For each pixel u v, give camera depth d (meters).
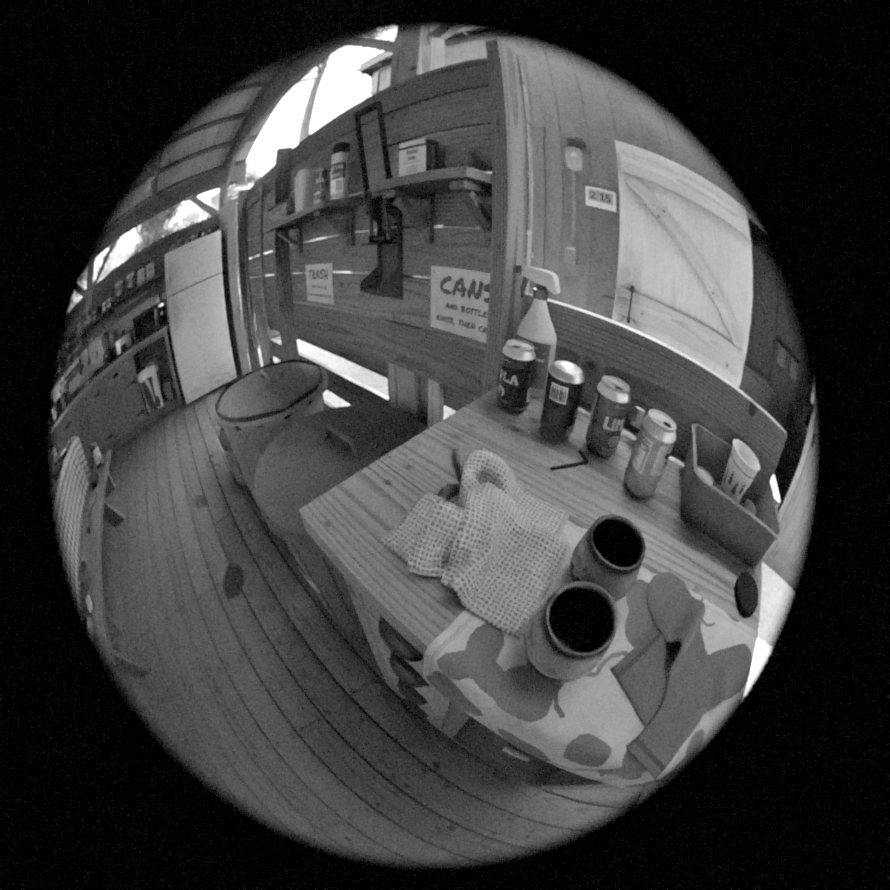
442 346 0.897
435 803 0.541
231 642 0.973
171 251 1.708
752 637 0.154
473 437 0.551
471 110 0.458
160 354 2.552
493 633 0.284
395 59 0.418
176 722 0.484
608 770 0.138
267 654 0.978
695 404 0.453
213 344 2.627
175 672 0.718
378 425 0.958
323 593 0.911
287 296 1.423
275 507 0.708
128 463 1.843
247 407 1.070
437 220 0.714
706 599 0.256
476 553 0.326
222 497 1.668
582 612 0.271
